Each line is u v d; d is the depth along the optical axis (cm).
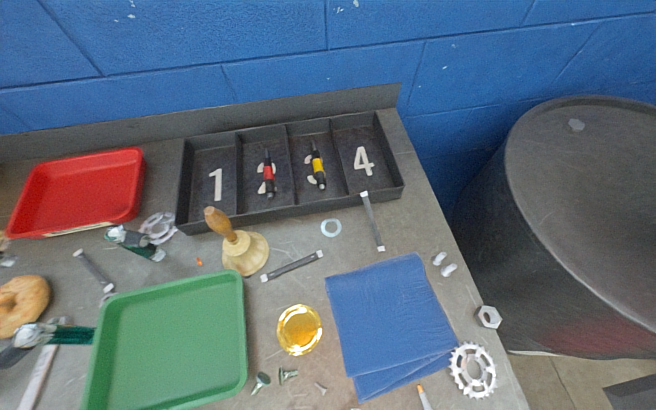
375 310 40.9
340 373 37.3
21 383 36.8
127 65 45.2
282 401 35.7
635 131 60.1
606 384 106.7
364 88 58.0
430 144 82.1
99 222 45.6
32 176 50.4
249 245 41.6
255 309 41.6
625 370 109.1
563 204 50.7
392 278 42.5
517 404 35.5
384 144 55.1
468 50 55.8
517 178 53.7
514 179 51.4
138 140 58.2
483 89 66.3
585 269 44.4
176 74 48.1
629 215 49.4
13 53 40.5
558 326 53.1
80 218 49.4
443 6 47.0
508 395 36.0
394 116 63.1
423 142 80.5
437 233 47.9
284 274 44.3
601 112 63.3
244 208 50.2
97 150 58.1
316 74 53.7
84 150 57.7
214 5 40.2
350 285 41.7
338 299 41.4
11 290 41.2
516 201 49.1
